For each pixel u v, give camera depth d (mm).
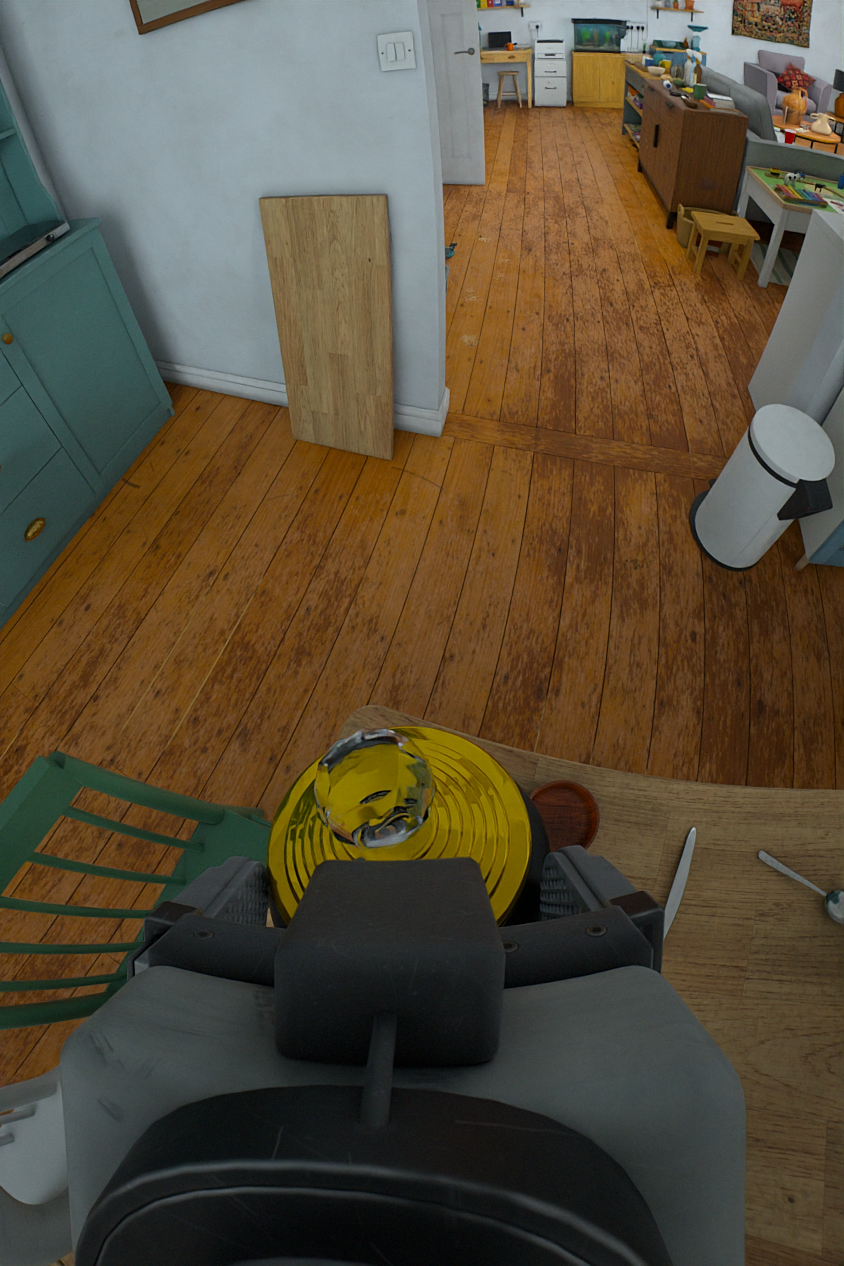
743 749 605
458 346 2025
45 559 1500
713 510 996
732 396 1391
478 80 2952
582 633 1003
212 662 1197
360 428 1625
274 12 1034
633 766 707
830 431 807
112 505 1741
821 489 671
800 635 721
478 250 2646
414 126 1068
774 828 187
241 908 84
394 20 928
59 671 1229
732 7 3480
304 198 1316
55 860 337
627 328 1840
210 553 1494
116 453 1782
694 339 1672
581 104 5065
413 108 1041
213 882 88
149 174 1558
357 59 1026
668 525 1137
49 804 339
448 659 1064
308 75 1106
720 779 584
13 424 1358
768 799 212
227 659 1197
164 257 1782
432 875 53
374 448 1637
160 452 1921
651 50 4324
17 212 1668
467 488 1464
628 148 3622
